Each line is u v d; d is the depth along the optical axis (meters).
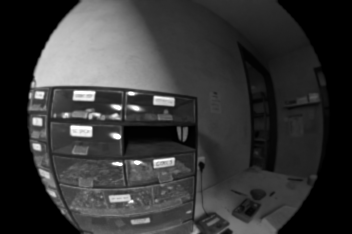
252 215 0.250
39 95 0.078
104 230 0.113
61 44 0.254
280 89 1.492
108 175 0.156
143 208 0.171
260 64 1.295
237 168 0.770
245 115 0.867
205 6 0.823
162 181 0.185
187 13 0.672
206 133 0.628
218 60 0.757
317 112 0.766
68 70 0.301
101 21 0.364
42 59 0.187
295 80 1.159
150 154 0.182
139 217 0.187
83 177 0.125
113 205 0.148
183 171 0.212
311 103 0.819
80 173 0.133
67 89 0.117
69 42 0.282
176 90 0.557
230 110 0.759
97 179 0.135
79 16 0.276
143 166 0.248
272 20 0.694
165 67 0.537
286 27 0.658
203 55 0.682
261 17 0.740
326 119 1.374
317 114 0.766
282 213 0.174
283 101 1.449
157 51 0.522
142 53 0.482
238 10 0.772
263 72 1.510
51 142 0.096
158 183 0.179
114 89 0.158
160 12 0.550
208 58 0.702
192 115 0.243
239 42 1.040
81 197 0.132
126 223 0.163
